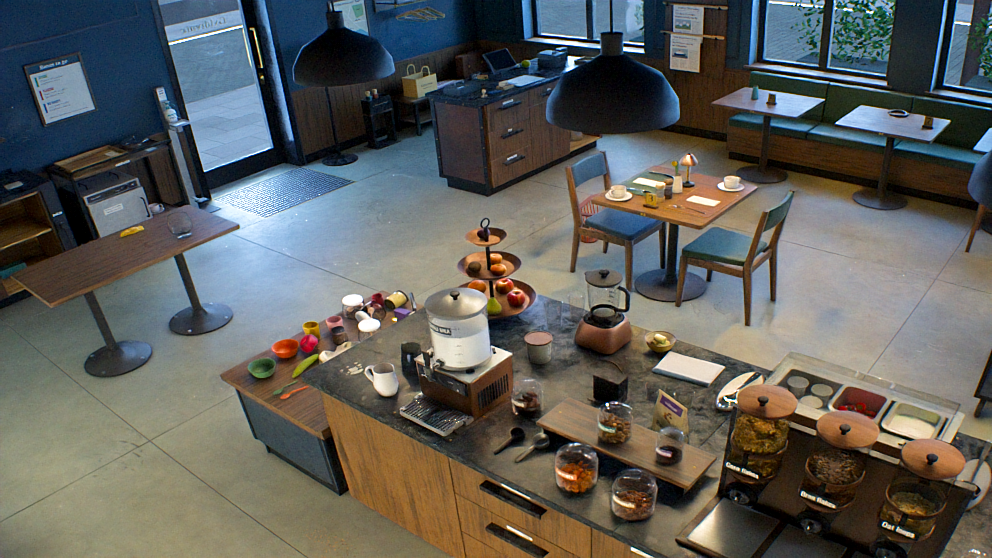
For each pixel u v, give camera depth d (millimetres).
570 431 2489
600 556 2344
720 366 2833
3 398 4333
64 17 5370
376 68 2582
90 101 5756
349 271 5486
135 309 5200
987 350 4113
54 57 5429
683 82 7308
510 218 6093
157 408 4187
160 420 4089
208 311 5036
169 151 5896
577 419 2540
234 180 7250
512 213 6174
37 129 5531
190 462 3773
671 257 4859
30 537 3320
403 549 3208
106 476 3697
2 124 5320
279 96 7127
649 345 2927
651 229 4934
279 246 5927
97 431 4024
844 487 1770
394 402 2789
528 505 2422
